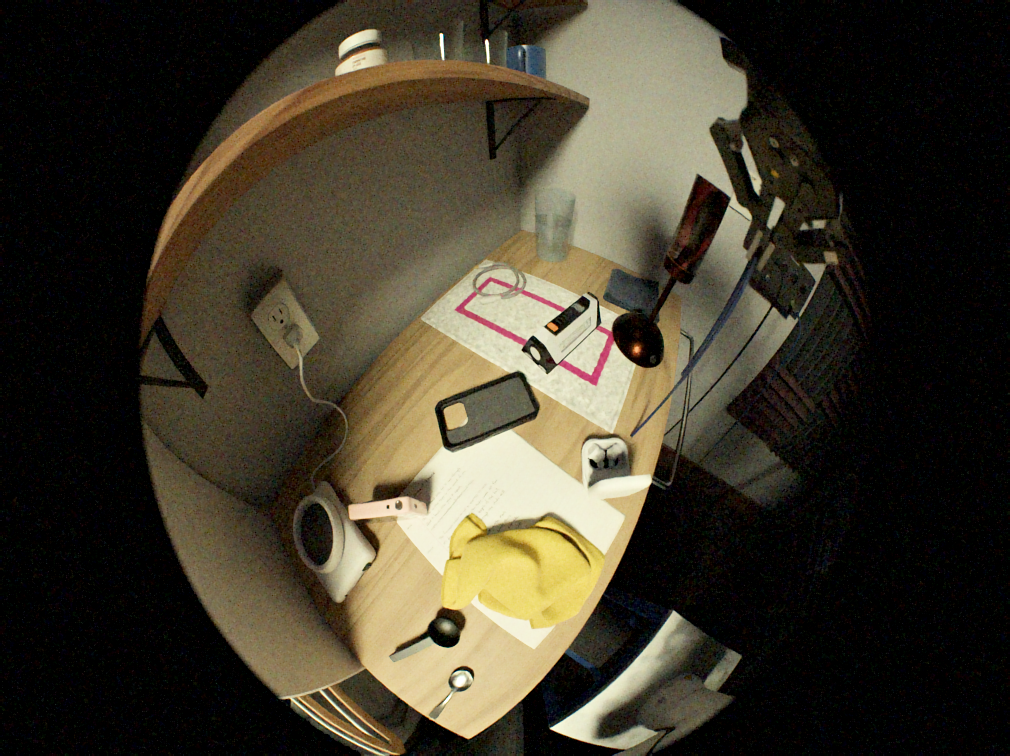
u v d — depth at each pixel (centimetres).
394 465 32.3
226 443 16.4
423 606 21.1
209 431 12.7
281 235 18.4
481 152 42.5
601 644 47.9
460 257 55.5
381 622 18.7
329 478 30.3
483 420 35.5
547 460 32.3
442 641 17.7
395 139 25.6
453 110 29.9
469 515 28.4
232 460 17.6
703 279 45.1
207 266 8.2
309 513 23.7
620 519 26.7
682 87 15.7
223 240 9.5
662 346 39.1
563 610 20.3
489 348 43.1
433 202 40.3
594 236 59.5
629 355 39.6
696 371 63.3
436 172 36.7
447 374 41.0
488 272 56.3
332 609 17.9
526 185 59.8
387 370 42.0
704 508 88.9
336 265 29.4
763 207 6.0
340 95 6.1
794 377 30.8
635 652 18.6
